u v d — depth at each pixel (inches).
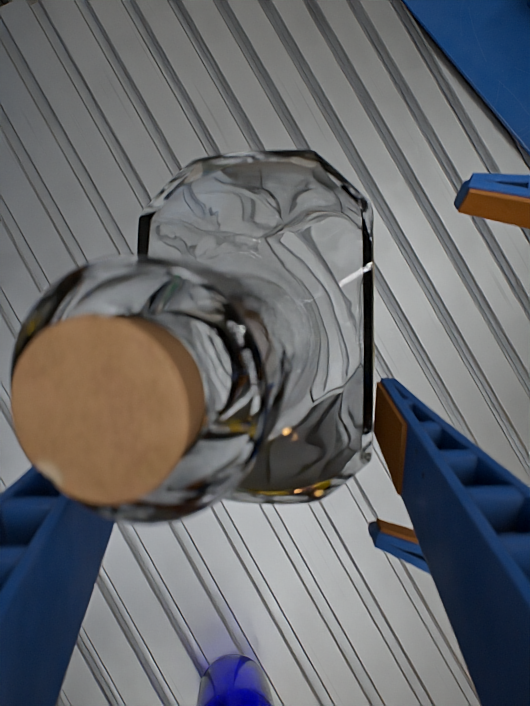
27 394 2.38
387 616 17.70
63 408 2.35
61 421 2.36
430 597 17.86
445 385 18.39
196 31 18.55
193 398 2.37
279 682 17.28
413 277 18.55
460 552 3.40
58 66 18.01
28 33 18.00
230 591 17.34
